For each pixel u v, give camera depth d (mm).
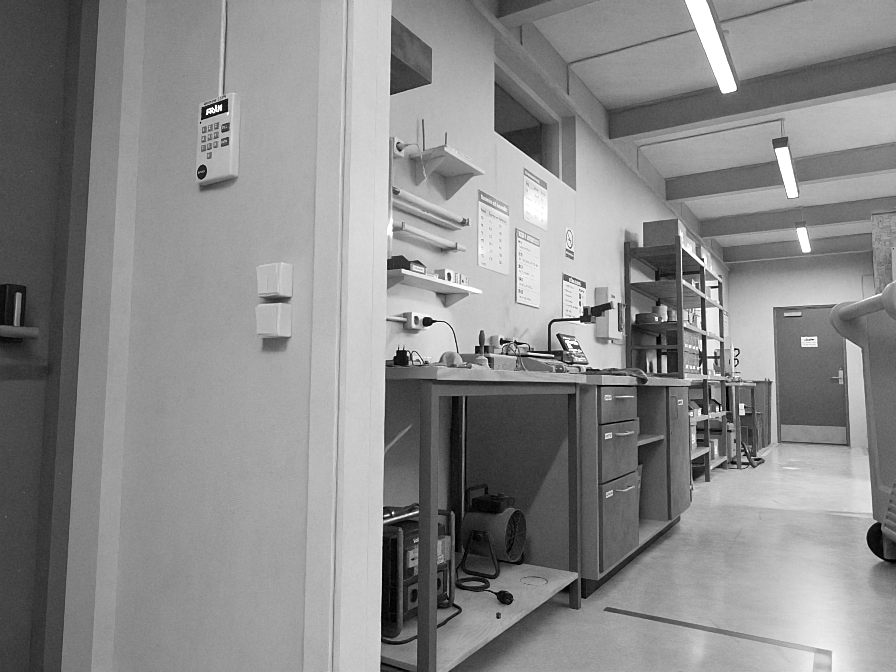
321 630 1142
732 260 9724
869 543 3151
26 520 1511
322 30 1256
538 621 2299
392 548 1832
